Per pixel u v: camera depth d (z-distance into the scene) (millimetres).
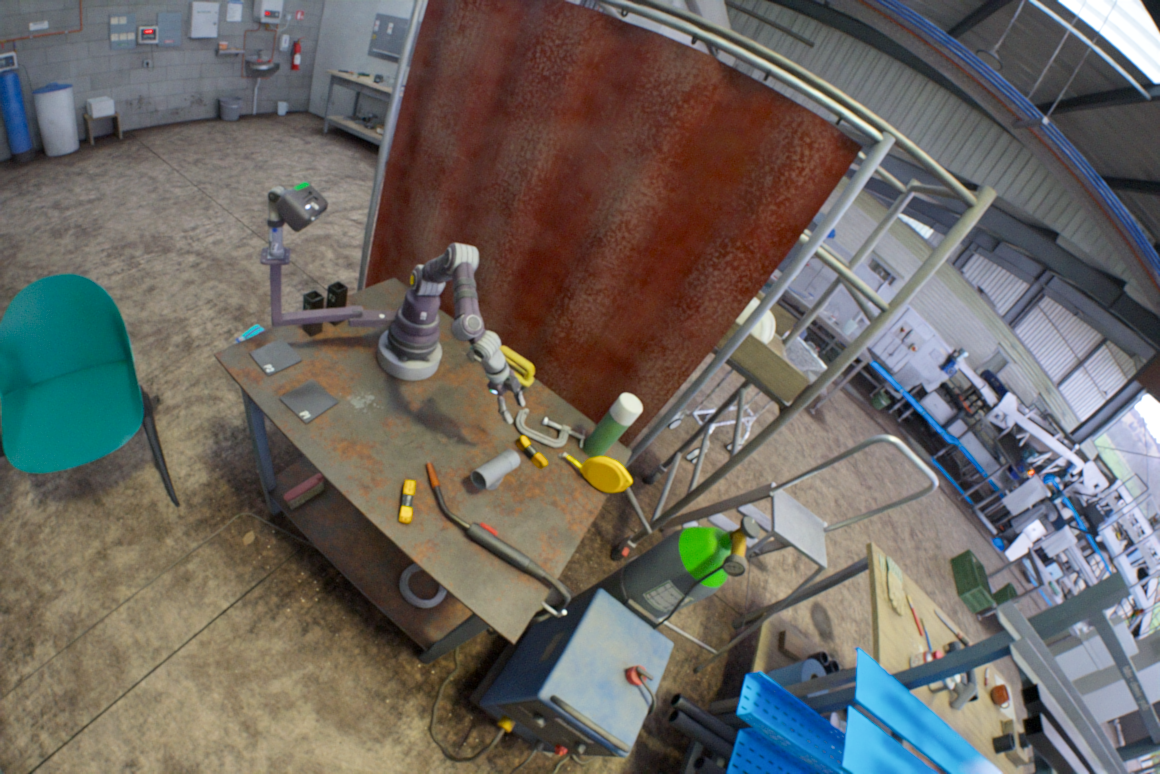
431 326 978
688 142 737
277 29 4164
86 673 877
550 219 1025
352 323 954
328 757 1023
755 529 837
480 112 965
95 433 1038
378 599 1260
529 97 868
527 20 761
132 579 1143
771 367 1092
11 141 2348
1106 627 290
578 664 916
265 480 1311
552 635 1118
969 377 4243
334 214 3288
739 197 734
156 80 3470
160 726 887
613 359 1128
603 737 749
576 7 685
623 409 938
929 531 3258
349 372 1003
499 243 1136
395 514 796
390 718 1171
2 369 861
